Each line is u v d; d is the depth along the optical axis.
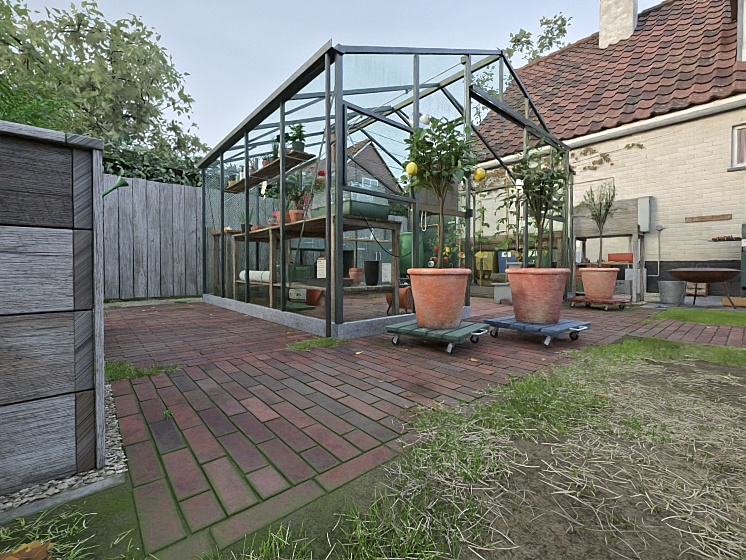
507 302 4.179
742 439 0.840
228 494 0.645
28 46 7.850
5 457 0.639
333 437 0.860
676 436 0.856
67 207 0.693
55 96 7.407
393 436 0.868
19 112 0.735
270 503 0.621
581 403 1.061
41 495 0.638
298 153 2.523
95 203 0.711
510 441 0.836
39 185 0.665
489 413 0.972
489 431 0.867
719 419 0.955
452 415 0.979
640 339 2.021
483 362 1.538
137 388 1.210
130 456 0.775
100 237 0.717
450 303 1.748
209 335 2.154
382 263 5.400
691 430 0.888
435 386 1.229
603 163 6.266
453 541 0.519
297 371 1.406
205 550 0.519
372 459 0.762
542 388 1.173
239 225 5.148
